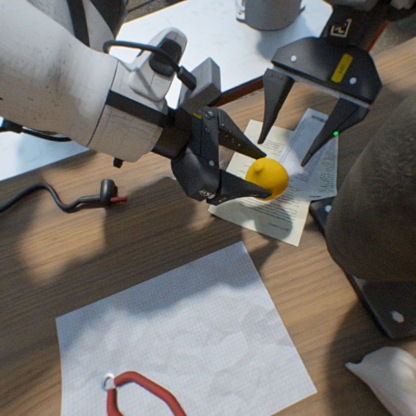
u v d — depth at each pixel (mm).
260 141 356
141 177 473
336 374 330
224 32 705
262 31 696
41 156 573
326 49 285
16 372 360
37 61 185
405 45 556
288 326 356
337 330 350
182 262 403
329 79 289
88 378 347
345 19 235
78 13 245
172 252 411
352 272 154
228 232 418
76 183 477
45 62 188
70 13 242
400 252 87
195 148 270
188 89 228
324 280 378
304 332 352
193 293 383
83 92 205
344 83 283
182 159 272
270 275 386
